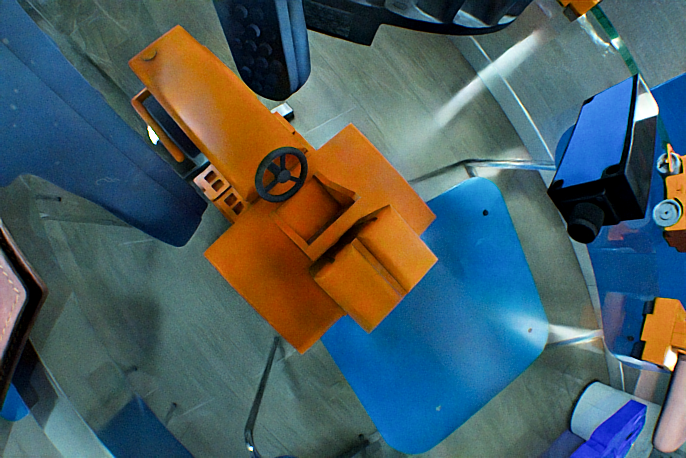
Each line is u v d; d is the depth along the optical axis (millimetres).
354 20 64
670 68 336
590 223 64
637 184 54
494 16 62
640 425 81
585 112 89
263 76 55
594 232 63
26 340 51
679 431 81
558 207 84
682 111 126
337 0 58
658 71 371
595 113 81
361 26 66
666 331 75
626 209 59
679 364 102
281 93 59
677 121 134
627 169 53
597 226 63
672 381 103
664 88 130
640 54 392
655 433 98
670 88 125
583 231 71
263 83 58
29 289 51
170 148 52
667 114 140
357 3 58
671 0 233
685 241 86
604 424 86
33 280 51
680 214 85
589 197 65
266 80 57
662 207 99
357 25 66
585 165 72
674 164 96
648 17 311
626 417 83
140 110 51
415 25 64
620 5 356
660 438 92
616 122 66
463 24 65
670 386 103
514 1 54
